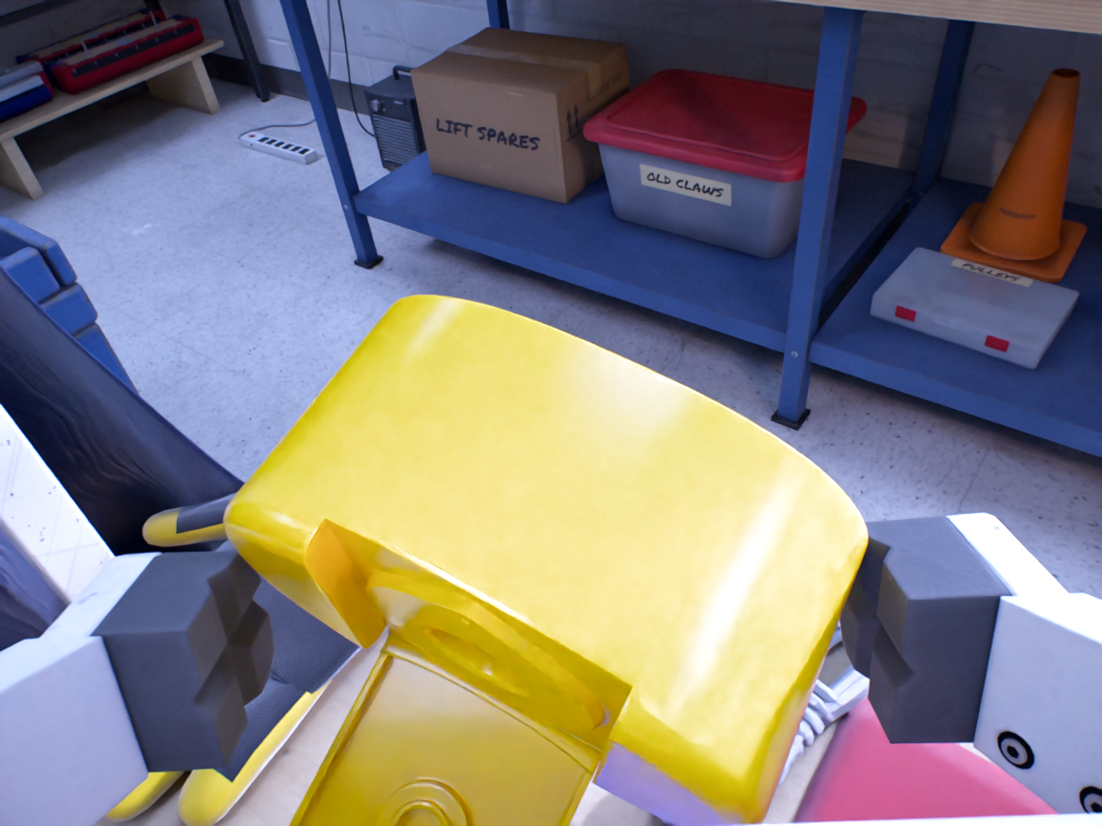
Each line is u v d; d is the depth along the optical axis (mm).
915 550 83
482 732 101
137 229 2424
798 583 75
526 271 2040
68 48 2777
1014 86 1624
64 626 81
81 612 83
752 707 69
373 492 74
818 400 1599
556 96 1693
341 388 85
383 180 2042
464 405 79
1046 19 891
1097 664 69
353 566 84
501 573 70
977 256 1528
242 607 92
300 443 82
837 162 1207
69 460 465
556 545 71
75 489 478
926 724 82
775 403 1605
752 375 1672
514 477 74
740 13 1867
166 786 321
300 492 76
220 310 2058
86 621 81
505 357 82
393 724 103
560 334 83
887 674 83
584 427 77
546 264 1718
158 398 1823
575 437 76
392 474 75
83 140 2977
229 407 1774
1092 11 863
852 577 82
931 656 79
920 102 1748
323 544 76
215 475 418
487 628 71
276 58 3004
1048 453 1441
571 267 1677
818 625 76
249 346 1931
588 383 79
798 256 1321
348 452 78
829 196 1233
